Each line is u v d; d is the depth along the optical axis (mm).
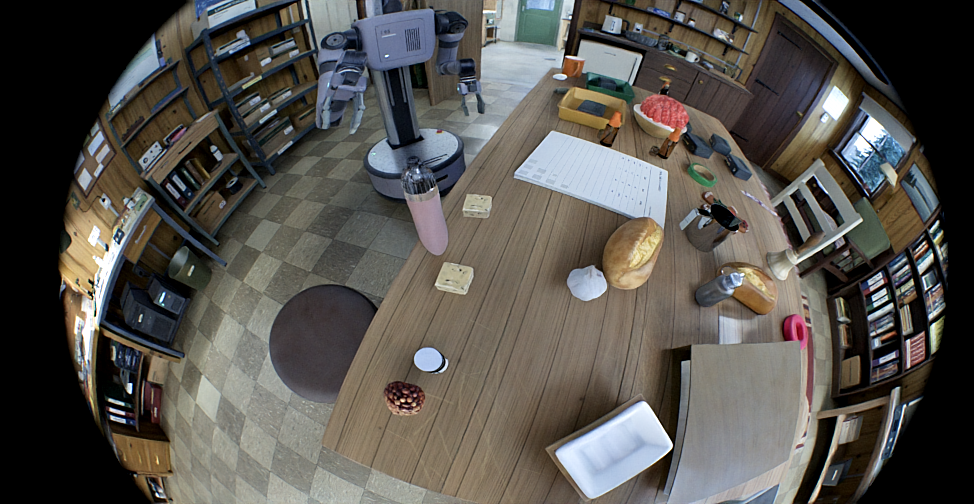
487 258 377
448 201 428
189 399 653
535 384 294
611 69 1519
